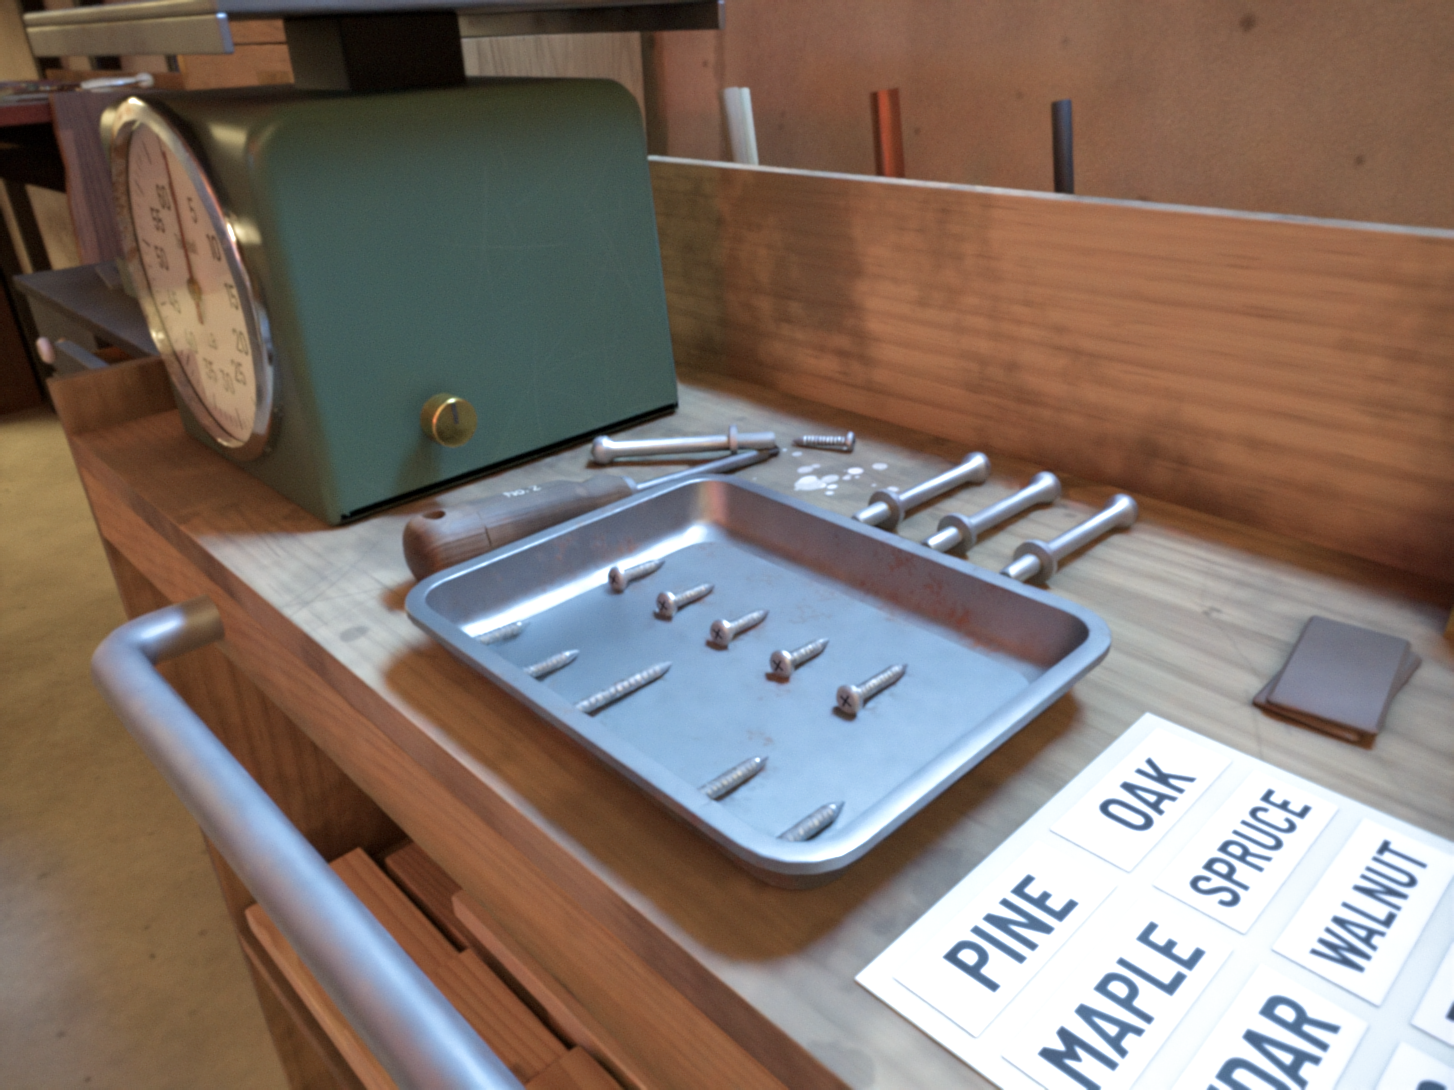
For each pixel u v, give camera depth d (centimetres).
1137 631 35.9
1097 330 44.7
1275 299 39.2
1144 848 26.5
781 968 23.7
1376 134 56.5
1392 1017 21.9
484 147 44.3
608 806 28.8
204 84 104.2
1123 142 66.5
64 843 156.9
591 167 48.3
